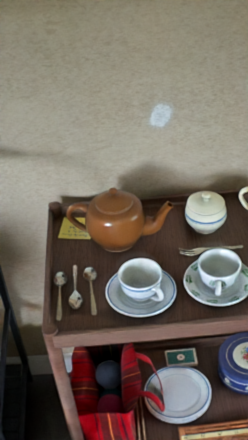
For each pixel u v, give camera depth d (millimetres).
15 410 1743
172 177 1493
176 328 1170
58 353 1203
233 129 1412
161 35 1248
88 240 1406
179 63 1294
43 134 1391
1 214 1536
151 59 1284
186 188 1517
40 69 1283
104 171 1469
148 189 1512
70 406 1333
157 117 1380
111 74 1302
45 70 1285
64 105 1345
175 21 1229
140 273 1272
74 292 1268
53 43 1246
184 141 1426
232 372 1687
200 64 1298
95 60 1278
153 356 1847
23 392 1797
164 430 1642
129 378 1629
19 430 1693
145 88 1329
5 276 1680
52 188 1493
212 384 1751
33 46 1247
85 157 1439
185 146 1436
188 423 1654
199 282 1273
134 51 1269
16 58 1262
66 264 1349
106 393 1667
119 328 1171
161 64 1293
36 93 1320
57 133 1391
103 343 1187
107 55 1272
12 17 1200
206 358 1827
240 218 1432
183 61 1291
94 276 1312
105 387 1676
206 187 1519
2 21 1204
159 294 1188
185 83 1326
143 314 1202
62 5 1191
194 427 1622
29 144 1406
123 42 1254
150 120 1384
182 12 1216
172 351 1835
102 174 1475
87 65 1284
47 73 1290
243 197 1488
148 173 1481
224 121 1396
